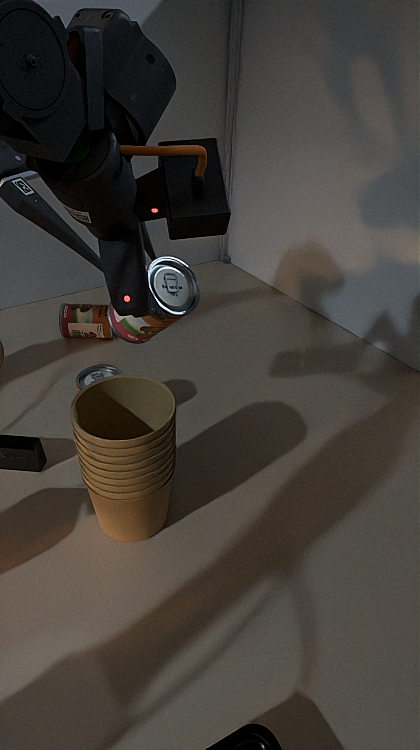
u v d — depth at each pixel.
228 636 0.531
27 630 0.528
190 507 0.674
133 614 0.547
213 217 0.349
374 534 0.649
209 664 0.507
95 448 0.510
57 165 0.299
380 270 0.975
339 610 0.560
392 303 0.976
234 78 1.139
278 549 0.624
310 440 0.796
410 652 0.524
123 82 0.294
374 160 0.908
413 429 0.828
